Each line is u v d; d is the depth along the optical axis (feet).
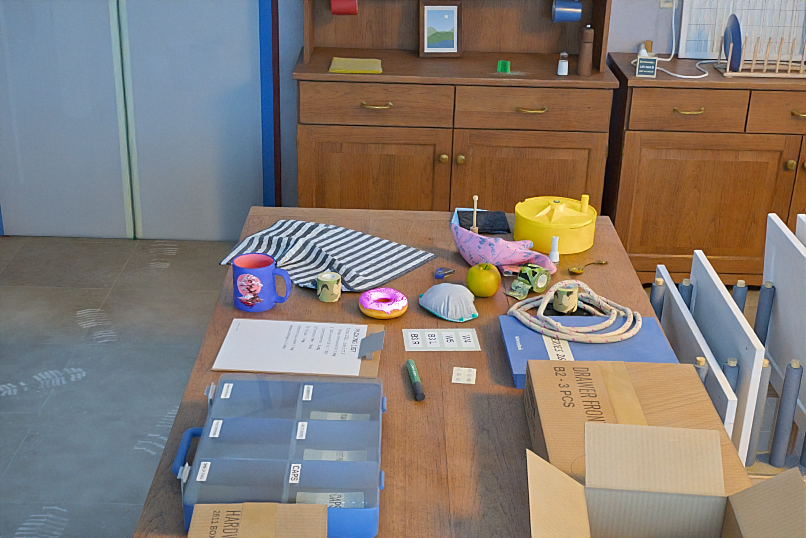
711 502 5.202
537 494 4.859
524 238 9.010
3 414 11.214
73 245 15.252
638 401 6.227
